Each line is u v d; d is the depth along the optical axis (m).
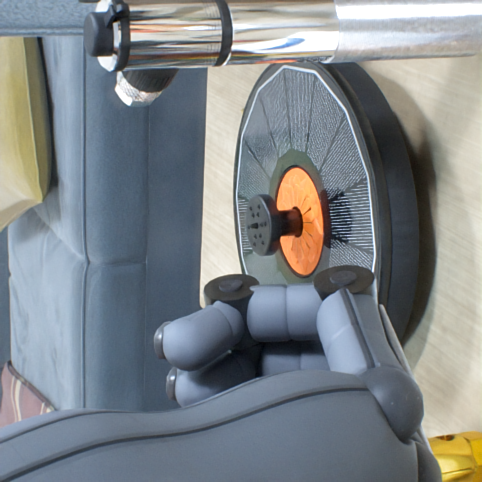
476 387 0.545
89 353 2.340
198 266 2.363
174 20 0.441
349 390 0.213
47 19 1.240
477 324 0.540
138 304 2.333
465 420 0.556
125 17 0.434
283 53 0.463
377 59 0.485
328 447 0.206
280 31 0.458
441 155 0.553
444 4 0.485
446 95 0.545
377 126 0.548
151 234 2.302
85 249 2.280
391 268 0.543
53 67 2.294
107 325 2.322
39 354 2.625
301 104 0.594
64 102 2.245
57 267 2.393
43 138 2.280
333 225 0.576
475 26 0.489
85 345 2.339
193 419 0.203
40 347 2.617
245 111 0.655
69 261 2.342
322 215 0.585
